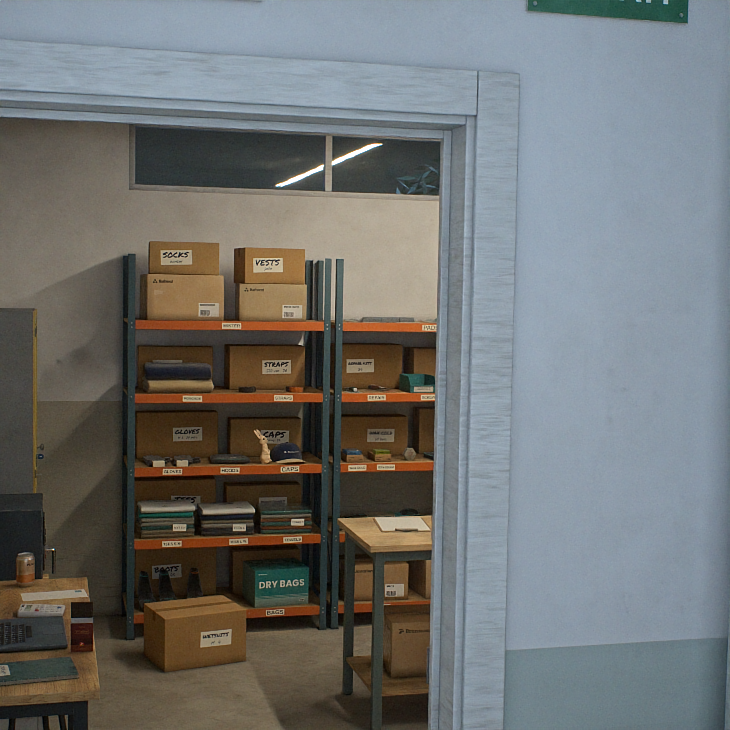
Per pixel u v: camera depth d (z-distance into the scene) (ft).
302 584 21.544
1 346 17.127
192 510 20.963
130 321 20.316
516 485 5.968
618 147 5.981
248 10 5.487
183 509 20.912
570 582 6.076
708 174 6.112
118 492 22.120
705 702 6.312
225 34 5.469
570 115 5.907
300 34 5.553
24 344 17.203
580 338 6.000
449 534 6.016
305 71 5.524
